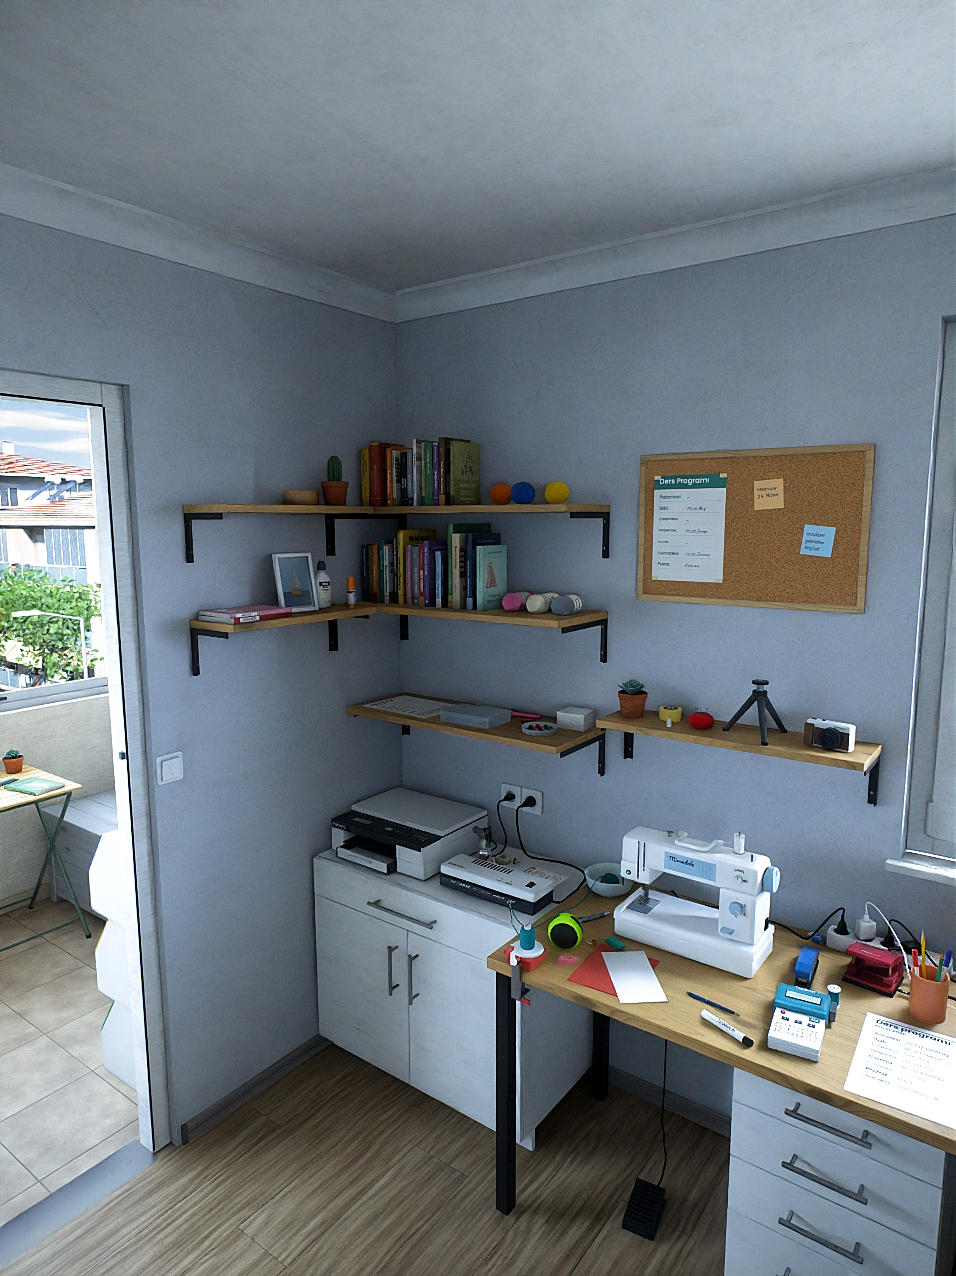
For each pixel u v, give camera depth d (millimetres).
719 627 2275
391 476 2644
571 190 1898
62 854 3847
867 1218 1602
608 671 2501
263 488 2454
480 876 2406
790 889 2242
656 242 2199
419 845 2509
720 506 2220
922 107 1519
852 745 1986
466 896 2428
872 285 1950
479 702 2818
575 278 2394
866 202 1903
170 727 2267
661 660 2392
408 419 2859
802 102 1499
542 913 2321
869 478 1988
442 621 2875
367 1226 2130
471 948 2338
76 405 2039
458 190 1896
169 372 2175
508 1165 2132
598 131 1609
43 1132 2460
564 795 2652
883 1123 1515
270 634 2522
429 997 2464
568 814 2652
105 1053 2729
